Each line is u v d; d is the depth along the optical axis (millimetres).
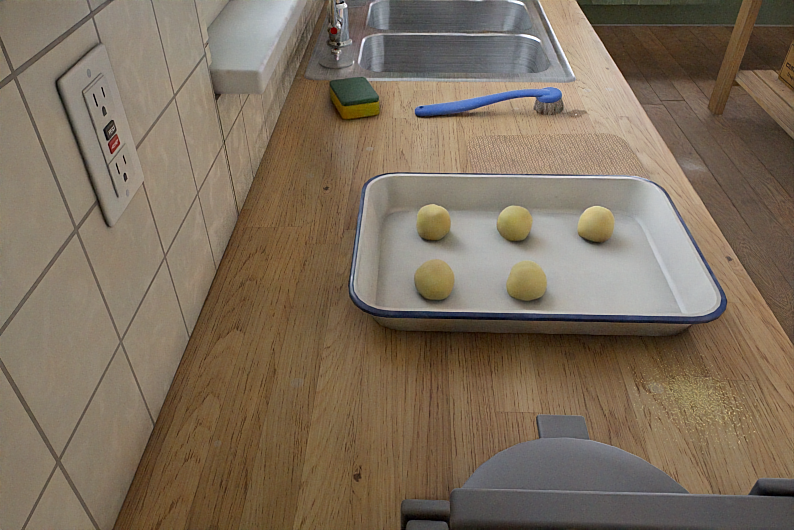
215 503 504
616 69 1202
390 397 586
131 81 503
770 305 2022
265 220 812
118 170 468
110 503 481
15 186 360
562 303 685
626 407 577
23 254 368
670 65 3599
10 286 357
